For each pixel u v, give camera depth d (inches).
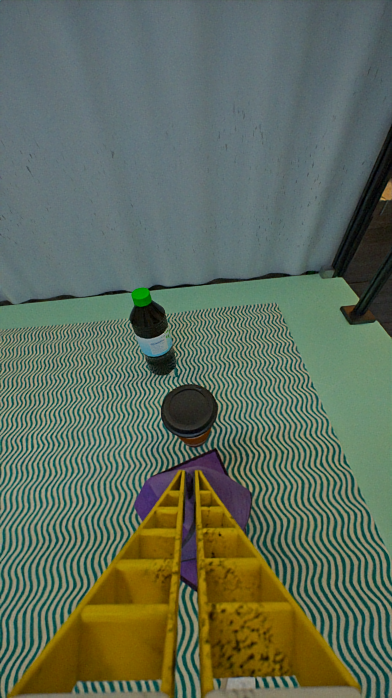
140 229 23.06
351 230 22.92
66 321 25.25
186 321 23.96
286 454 15.41
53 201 20.16
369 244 28.20
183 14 13.33
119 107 16.43
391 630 10.55
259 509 13.68
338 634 10.59
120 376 20.21
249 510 12.24
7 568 12.78
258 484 14.48
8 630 11.33
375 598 11.18
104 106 16.18
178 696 9.83
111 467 15.63
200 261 25.49
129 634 2.40
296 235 24.48
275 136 17.98
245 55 14.97
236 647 2.42
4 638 11.17
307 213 22.60
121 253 24.06
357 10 13.99
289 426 16.58
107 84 15.56
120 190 19.90
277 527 13.11
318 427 16.39
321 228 24.07
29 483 15.37
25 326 25.19
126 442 16.64
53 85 15.24
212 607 2.47
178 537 3.52
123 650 2.39
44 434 17.42
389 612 10.88
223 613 2.43
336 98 16.76
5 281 25.66
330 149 18.76
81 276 25.81
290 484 14.36
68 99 15.62
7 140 16.95
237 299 25.65
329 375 18.97
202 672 1.98
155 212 21.53
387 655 10.13
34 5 12.88
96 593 2.65
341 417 16.77
